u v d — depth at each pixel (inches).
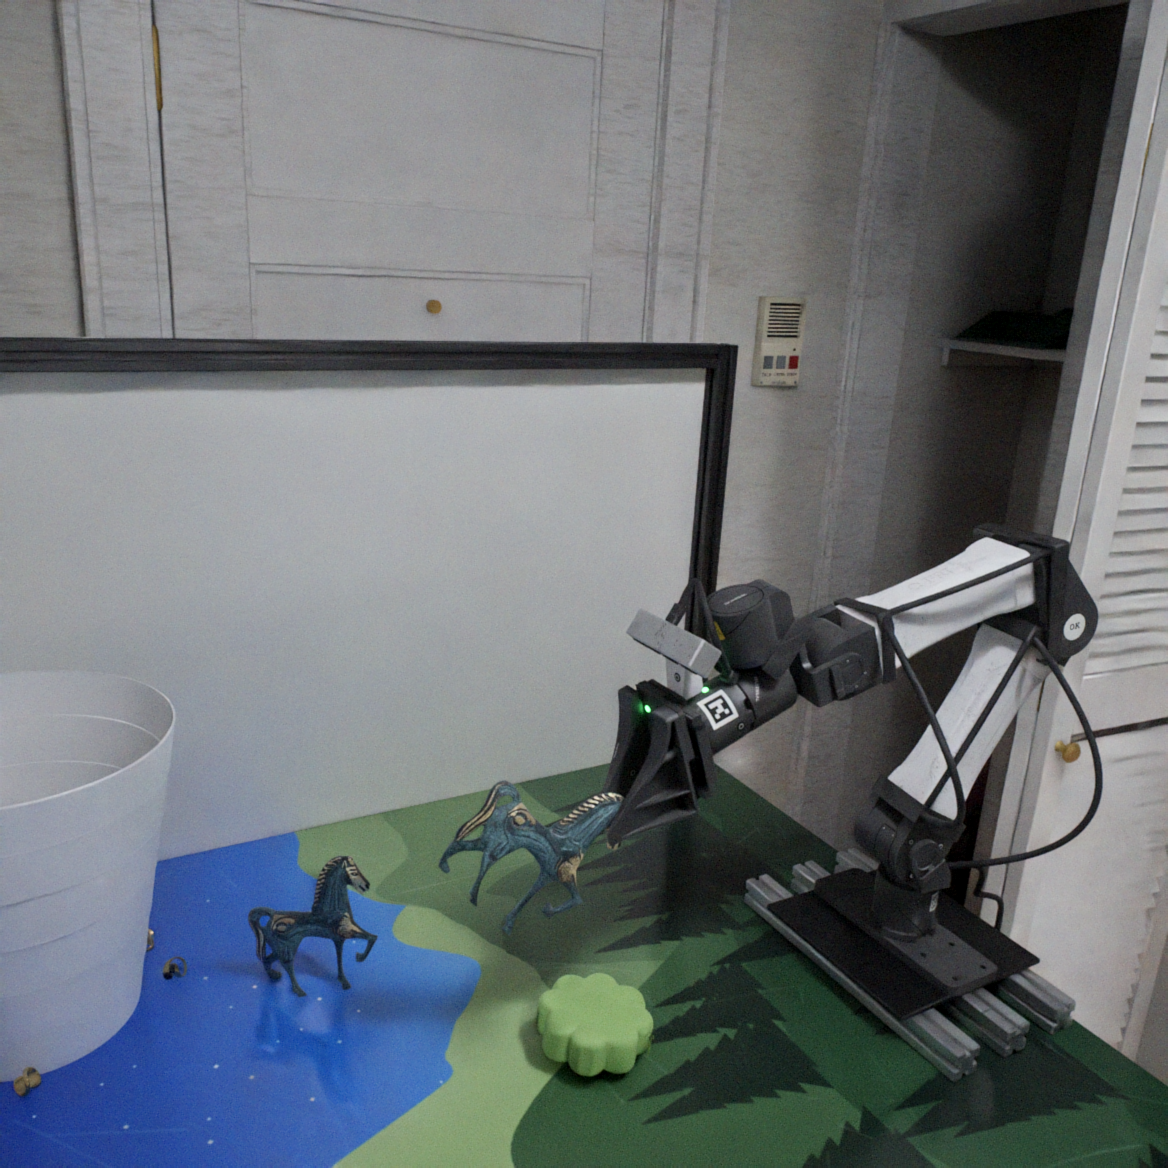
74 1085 34.99
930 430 92.73
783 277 79.86
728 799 56.01
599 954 42.98
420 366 46.01
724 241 76.27
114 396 41.40
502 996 40.25
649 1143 33.90
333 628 48.77
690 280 74.91
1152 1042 76.31
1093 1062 38.46
